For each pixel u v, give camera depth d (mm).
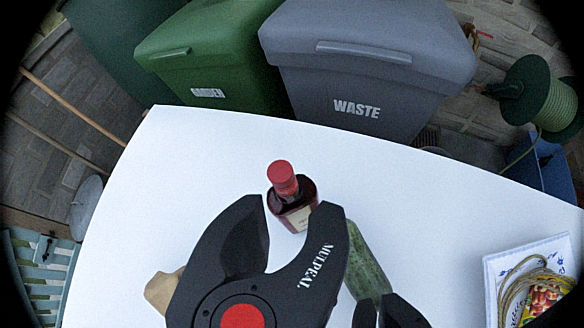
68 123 731
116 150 1122
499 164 991
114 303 280
